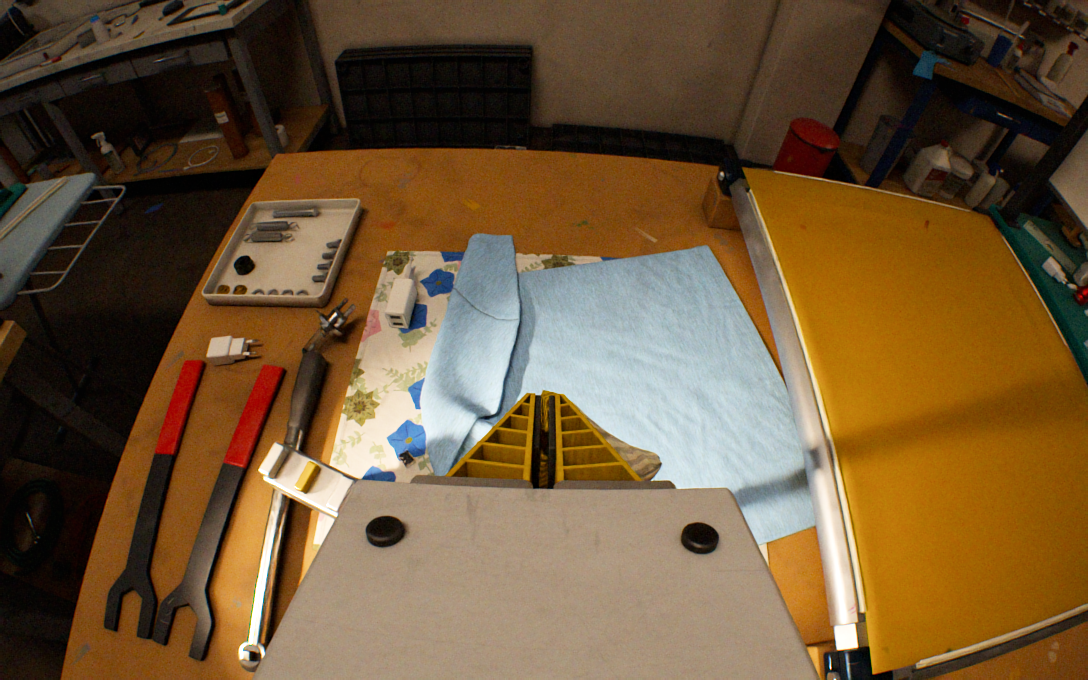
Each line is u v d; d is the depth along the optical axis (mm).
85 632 351
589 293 634
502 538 73
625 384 560
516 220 711
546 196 745
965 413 450
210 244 1844
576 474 118
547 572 66
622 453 198
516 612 59
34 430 1296
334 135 2298
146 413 504
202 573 404
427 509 78
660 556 69
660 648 54
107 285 1702
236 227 691
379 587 61
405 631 55
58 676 871
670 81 2116
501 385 538
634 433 526
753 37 1878
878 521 377
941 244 614
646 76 2104
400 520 75
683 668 51
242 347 547
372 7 1808
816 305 516
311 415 521
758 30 1846
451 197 736
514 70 1994
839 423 431
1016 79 1474
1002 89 1341
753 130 2138
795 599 429
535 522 76
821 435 426
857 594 343
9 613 474
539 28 1922
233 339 551
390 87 2012
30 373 580
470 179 763
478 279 629
